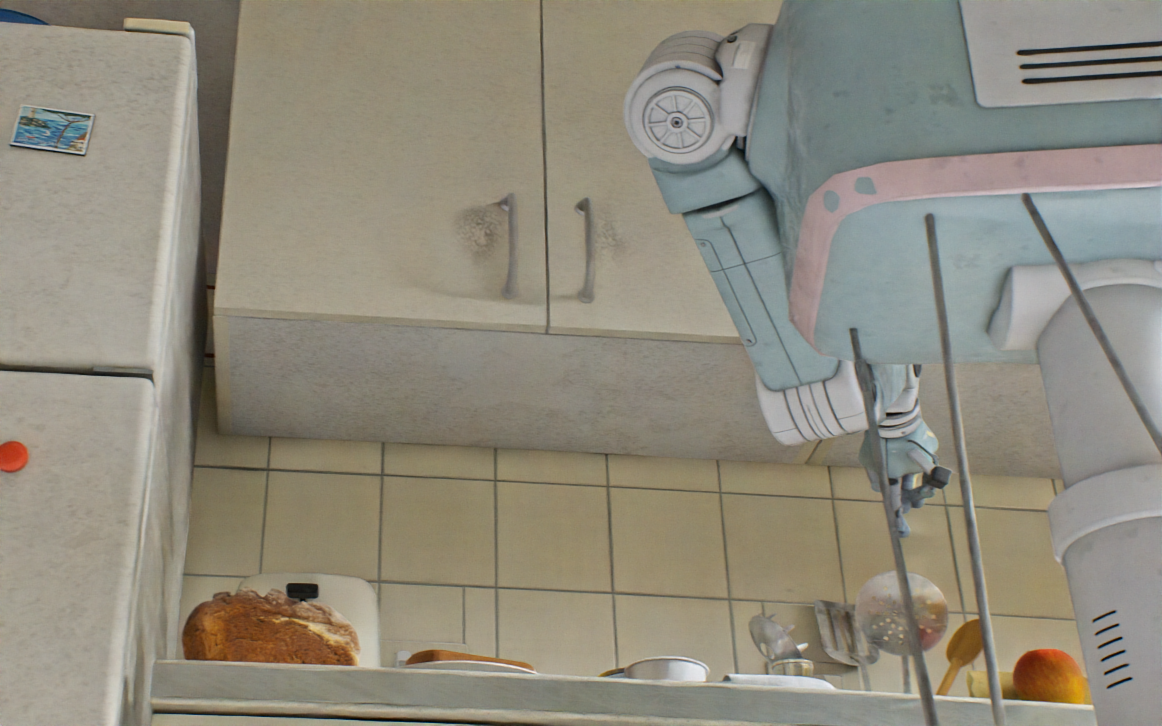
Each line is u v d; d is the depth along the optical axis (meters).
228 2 2.660
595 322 2.018
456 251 2.053
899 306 1.284
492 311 2.013
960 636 2.100
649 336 2.027
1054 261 1.227
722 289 1.491
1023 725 1.525
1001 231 1.199
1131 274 1.216
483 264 2.046
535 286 2.036
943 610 1.961
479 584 2.191
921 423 1.867
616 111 2.183
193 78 1.863
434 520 2.231
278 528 2.207
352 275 2.023
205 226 2.444
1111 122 1.193
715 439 2.258
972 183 1.184
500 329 2.019
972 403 2.157
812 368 1.515
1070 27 1.235
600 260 2.063
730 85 1.377
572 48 2.230
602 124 2.170
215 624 1.570
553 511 2.253
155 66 1.782
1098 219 1.188
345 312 1.996
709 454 2.297
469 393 2.157
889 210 1.196
